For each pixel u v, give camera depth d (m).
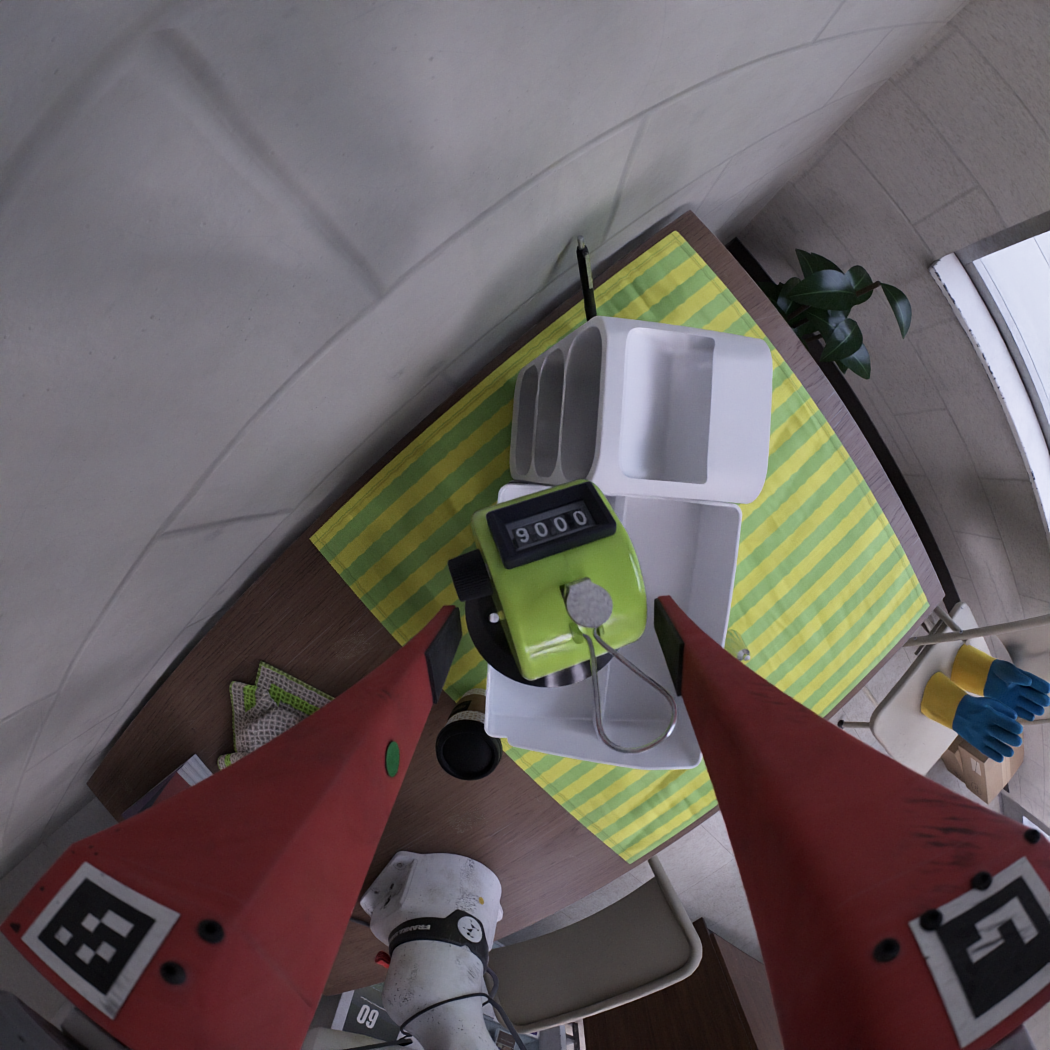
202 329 0.153
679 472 0.320
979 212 0.450
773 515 0.512
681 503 0.381
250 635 0.524
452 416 0.500
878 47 0.259
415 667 0.098
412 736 0.091
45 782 0.369
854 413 1.202
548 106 0.175
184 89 0.064
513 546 0.121
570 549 0.121
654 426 0.310
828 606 0.523
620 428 0.276
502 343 0.514
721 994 1.044
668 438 0.323
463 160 0.179
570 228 0.341
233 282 0.146
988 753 0.637
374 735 0.074
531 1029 0.578
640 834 0.552
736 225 0.921
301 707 0.529
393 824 0.550
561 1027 1.033
